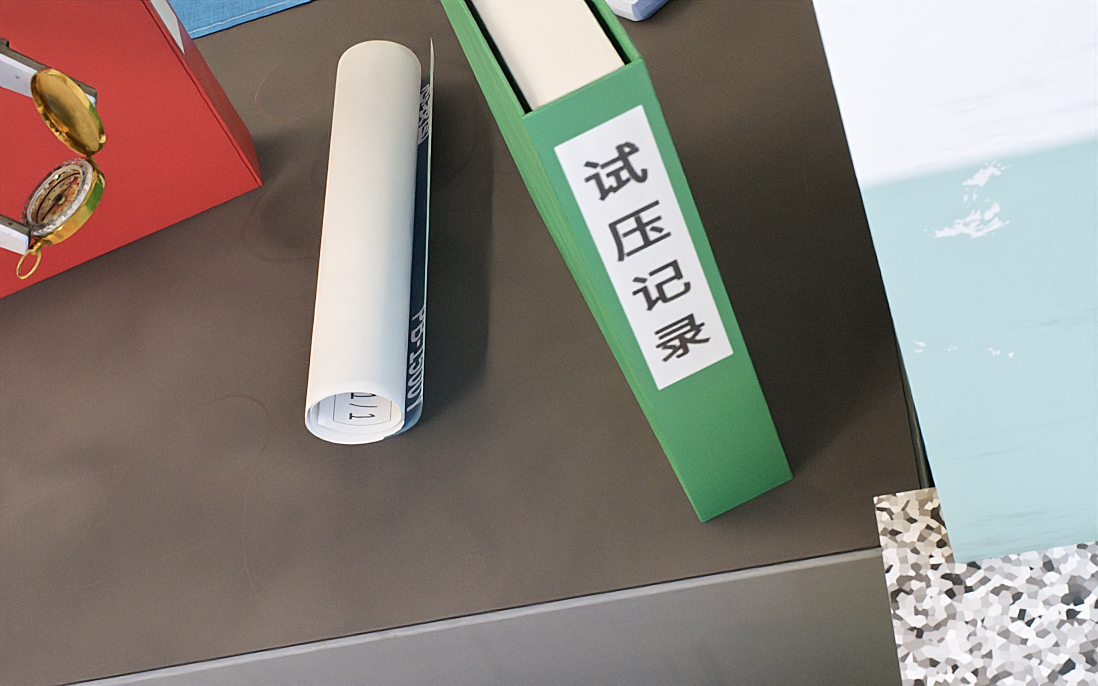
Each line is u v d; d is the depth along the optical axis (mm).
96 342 1186
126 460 1112
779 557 932
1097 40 543
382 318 1063
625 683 1022
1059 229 609
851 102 562
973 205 599
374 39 1294
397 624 977
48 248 1220
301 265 1173
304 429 1084
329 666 1002
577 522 983
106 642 1030
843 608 960
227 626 1011
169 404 1131
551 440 1023
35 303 1227
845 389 984
